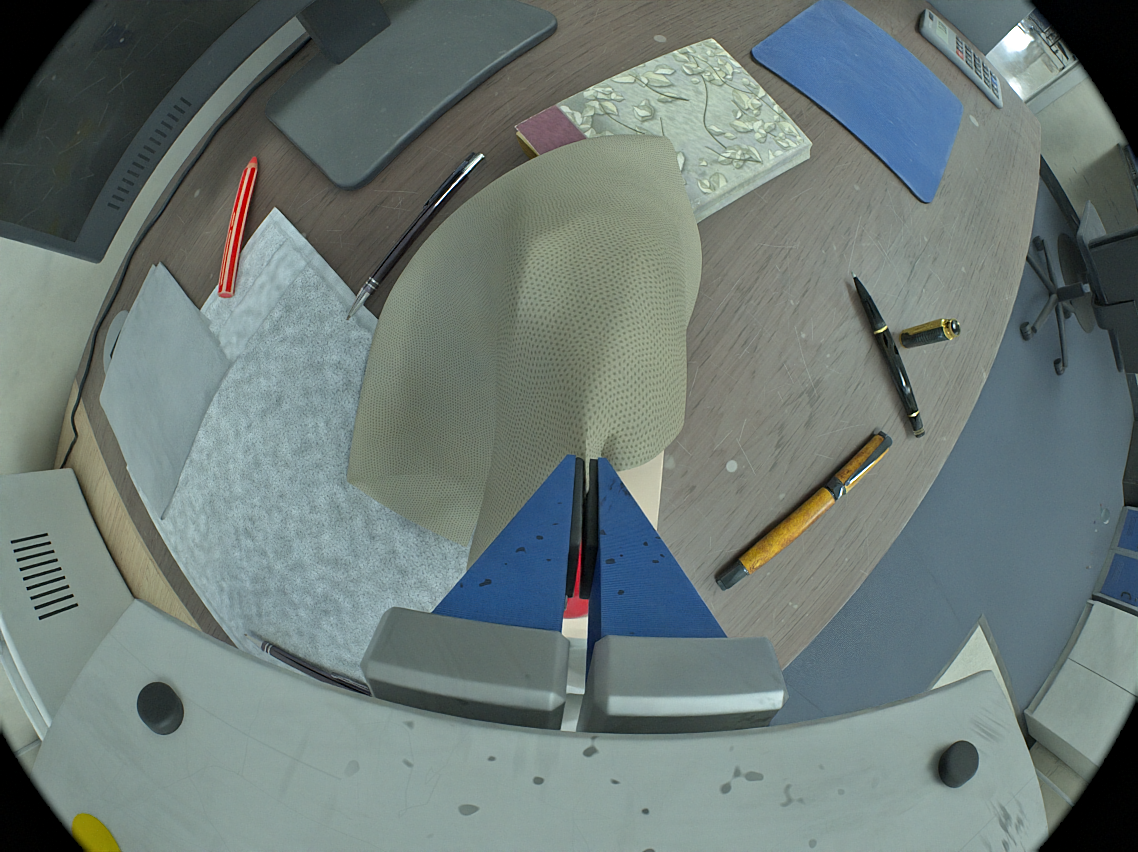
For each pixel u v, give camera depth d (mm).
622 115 235
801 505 251
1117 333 416
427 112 251
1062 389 885
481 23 247
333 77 254
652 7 253
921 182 240
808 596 257
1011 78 805
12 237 66
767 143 233
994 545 925
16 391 217
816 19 239
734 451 259
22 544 177
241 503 274
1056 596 891
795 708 975
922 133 237
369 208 268
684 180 237
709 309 258
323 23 199
